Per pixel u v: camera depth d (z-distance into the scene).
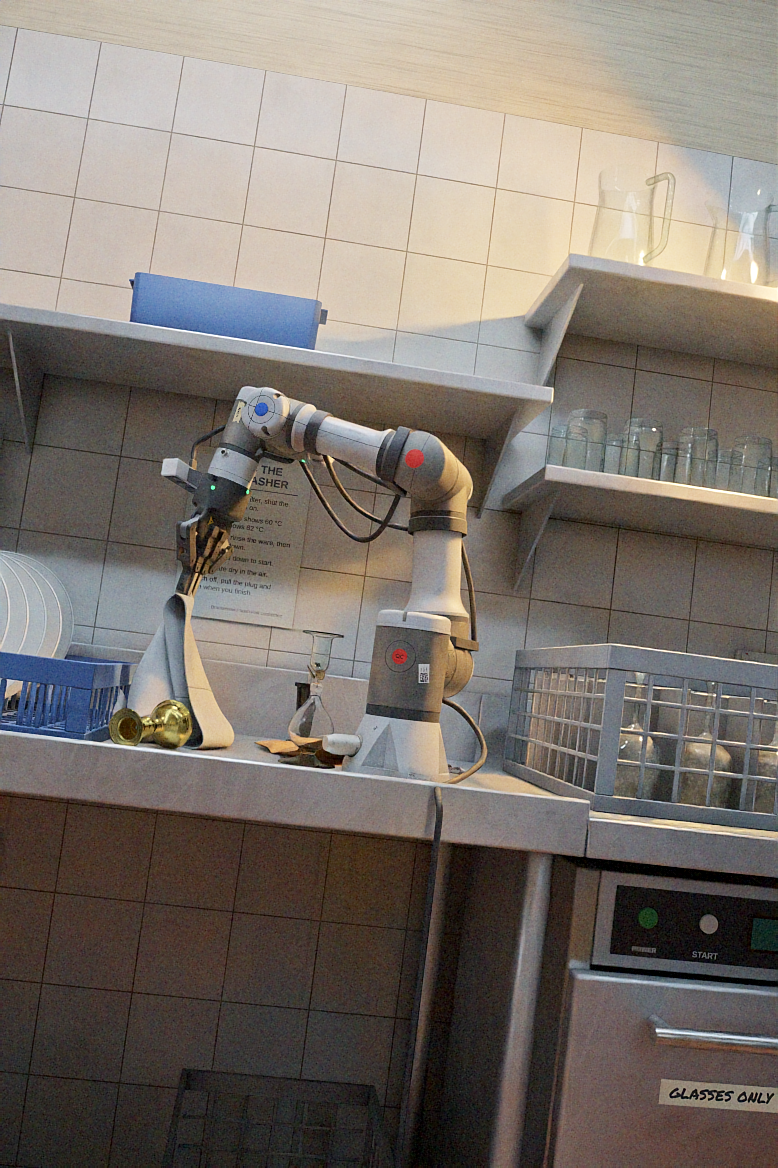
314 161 1.948
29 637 1.496
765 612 1.973
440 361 1.943
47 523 1.841
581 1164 1.188
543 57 2.016
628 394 1.978
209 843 1.826
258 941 1.822
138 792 1.141
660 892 1.253
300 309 1.709
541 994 1.317
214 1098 1.631
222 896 1.821
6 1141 1.749
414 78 1.984
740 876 1.334
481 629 1.910
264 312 1.702
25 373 1.740
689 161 2.032
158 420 1.877
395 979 1.842
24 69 1.903
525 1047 1.196
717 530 1.878
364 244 1.946
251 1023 1.809
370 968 1.839
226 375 1.724
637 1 2.048
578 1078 1.196
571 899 1.251
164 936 1.805
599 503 1.769
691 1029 1.162
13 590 1.424
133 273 1.894
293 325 1.707
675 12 2.055
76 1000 1.780
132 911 1.803
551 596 1.930
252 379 1.729
